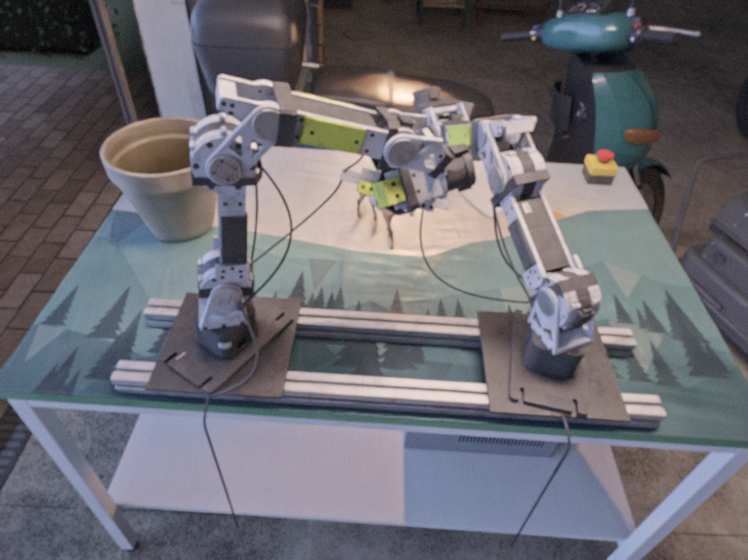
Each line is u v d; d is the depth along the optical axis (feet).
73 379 3.049
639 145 5.923
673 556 4.888
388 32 14.978
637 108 5.742
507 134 3.106
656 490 5.347
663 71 13.529
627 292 3.742
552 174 4.865
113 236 4.001
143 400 2.963
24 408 3.153
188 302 3.317
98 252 3.862
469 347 3.324
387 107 5.866
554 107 6.624
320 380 2.944
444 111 3.640
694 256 6.740
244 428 4.862
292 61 5.507
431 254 3.973
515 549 4.884
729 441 2.917
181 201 3.614
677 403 3.070
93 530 4.881
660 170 7.514
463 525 4.290
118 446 5.497
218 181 2.230
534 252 2.797
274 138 2.157
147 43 7.883
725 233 6.559
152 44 7.891
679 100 12.264
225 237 2.455
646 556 4.880
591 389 2.936
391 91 6.005
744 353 6.713
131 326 3.356
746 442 2.914
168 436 4.778
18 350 3.188
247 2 5.203
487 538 4.947
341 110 2.333
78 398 2.984
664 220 8.765
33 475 5.242
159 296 3.557
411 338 3.294
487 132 2.923
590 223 4.329
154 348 3.233
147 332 3.324
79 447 5.474
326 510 4.340
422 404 2.942
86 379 3.052
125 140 3.827
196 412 3.079
